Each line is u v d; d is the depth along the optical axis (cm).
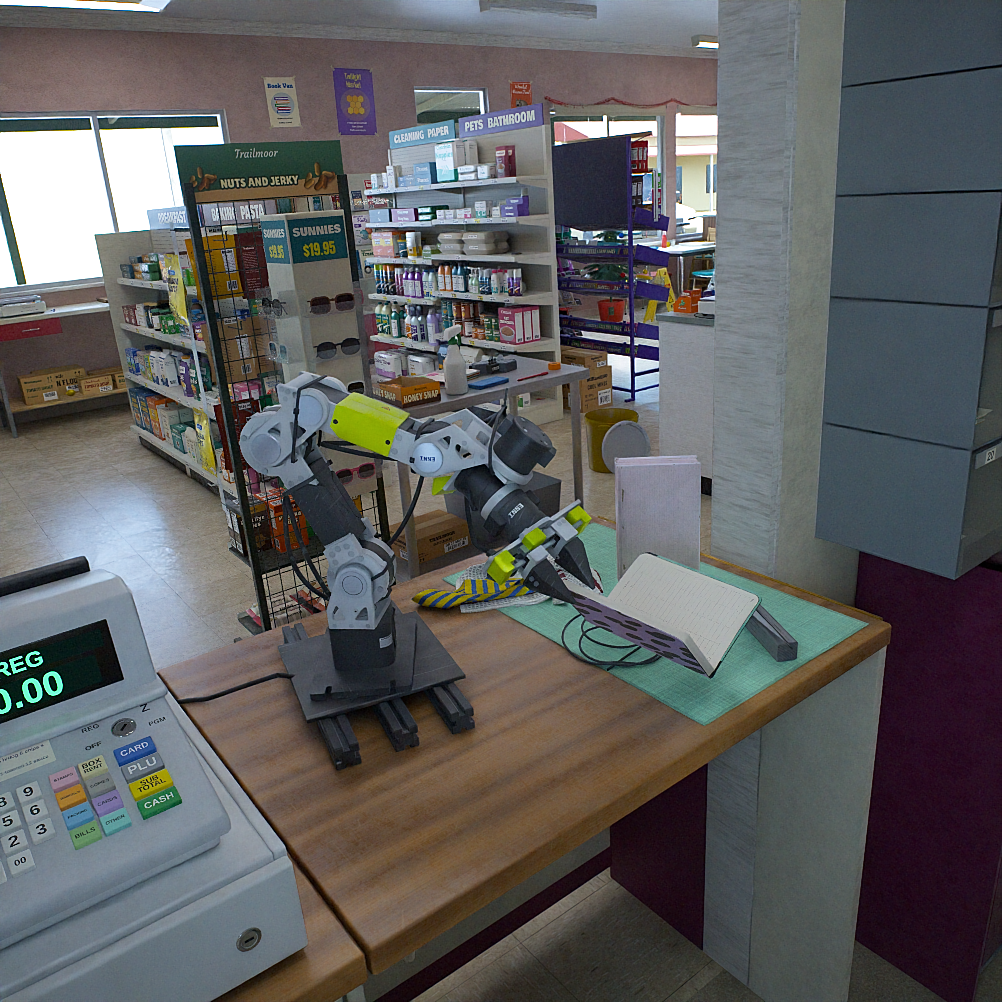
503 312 565.6
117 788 70.3
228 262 257.4
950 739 148.7
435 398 296.8
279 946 70.6
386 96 832.9
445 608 133.6
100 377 688.6
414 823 89.0
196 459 501.2
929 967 164.8
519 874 83.9
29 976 59.8
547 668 116.2
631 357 625.3
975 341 114.9
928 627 146.6
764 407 130.5
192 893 66.4
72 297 706.6
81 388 684.5
